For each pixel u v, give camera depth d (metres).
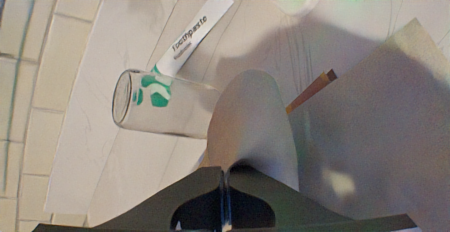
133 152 0.427
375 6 0.166
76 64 0.405
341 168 0.170
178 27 0.368
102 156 0.509
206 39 0.313
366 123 0.162
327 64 0.191
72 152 0.477
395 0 0.155
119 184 0.458
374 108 0.159
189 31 0.318
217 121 0.183
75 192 0.542
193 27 0.315
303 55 0.209
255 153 0.125
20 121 0.424
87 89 0.415
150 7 0.373
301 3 0.199
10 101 0.396
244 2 0.270
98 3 0.362
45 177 0.518
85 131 0.461
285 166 0.129
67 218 0.617
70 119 0.435
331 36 0.191
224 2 0.290
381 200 0.146
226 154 0.141
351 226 0.060
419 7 0.142
